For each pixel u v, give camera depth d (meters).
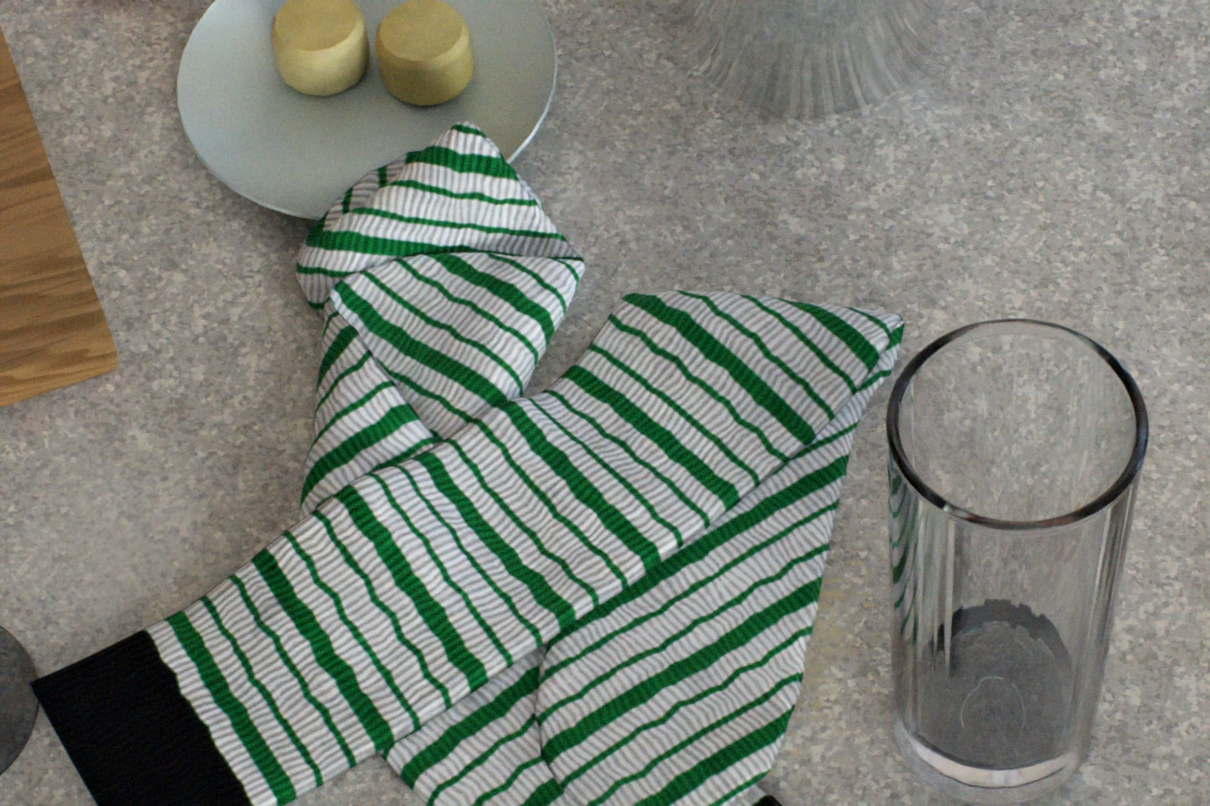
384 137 1.016
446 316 0.960
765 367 0.945
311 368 0.969
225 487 0.944
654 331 0.954
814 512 0.926
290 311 0.982
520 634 0.899
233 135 1.013
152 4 1.059
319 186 1.001
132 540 0.934
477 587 0.907
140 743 0.890
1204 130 1.010
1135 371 0.956
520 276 0.965
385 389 0.934
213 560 0.929
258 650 0.902
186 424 0.958
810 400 0.941
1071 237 0.987
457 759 0.882
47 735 0.897
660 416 0.944
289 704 0.893
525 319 0.956
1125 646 0.900
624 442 0.940
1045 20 1.040
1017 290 0.976
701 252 0.989
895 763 0.881
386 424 0.933
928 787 0.877
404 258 0.973
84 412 0.962
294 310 0.982
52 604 0.923
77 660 0.911
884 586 0.915
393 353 0.960
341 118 1.022
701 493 0.927
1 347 0.958
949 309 0.972
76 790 0.886
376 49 1.015
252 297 0.986
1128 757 0.880
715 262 0.987
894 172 1.005
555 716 0.886
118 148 1.023
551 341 0.971
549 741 0.881
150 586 0.925
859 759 0.882
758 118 1.020
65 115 1.032
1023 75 1.026
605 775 0.874
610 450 0.938
